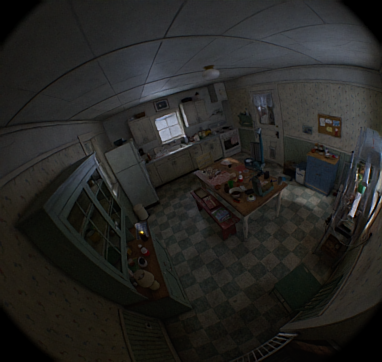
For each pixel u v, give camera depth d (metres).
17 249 0.268
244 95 3.641
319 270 1.129
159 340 0.805
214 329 1.020
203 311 1.289
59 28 0.127
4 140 0.326
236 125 4.713
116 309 0.762
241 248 2.010
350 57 0.458
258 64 1.804
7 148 0.361
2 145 0.308
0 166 0.289
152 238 1.777
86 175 1.049
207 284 1.645
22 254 0.289
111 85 1.102
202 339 0.915
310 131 2.292
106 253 0.805
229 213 2.159
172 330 1.084
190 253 2.206
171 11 0.321
